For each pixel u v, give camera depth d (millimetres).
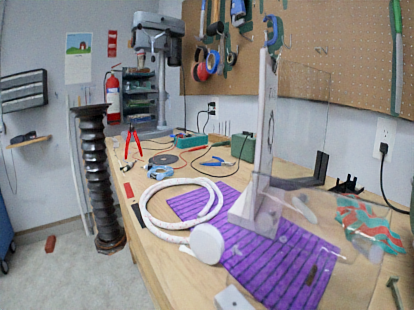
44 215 1171
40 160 1096
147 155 686
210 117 1085
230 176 523
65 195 1323
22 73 768
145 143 875
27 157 993
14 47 689
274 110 326
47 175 1166
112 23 1300
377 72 345
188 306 170
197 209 349
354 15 355
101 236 1292
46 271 890
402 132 321
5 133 782
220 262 231
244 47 754
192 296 183
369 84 375
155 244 258
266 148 283
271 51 645
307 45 519
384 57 315
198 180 449
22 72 749
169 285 193
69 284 890
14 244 883
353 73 410
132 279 1106
